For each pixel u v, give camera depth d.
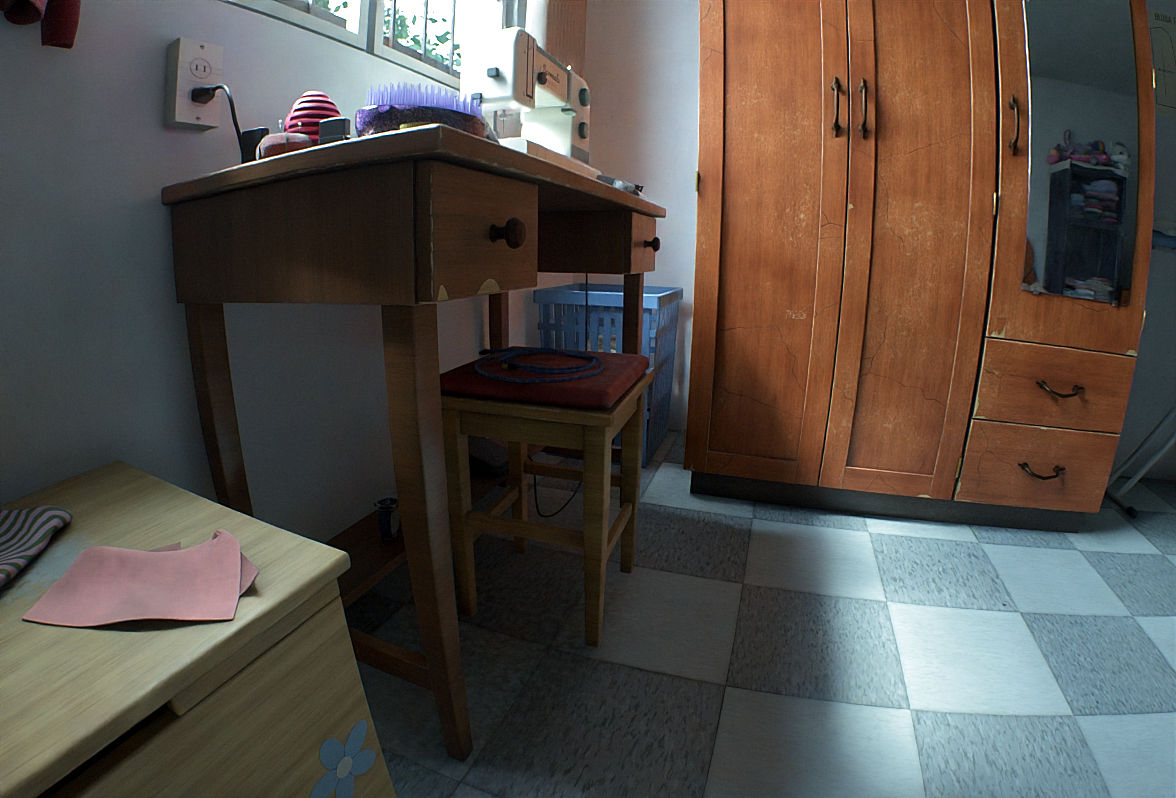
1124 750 0.484
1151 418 1.357
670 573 1.083
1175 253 1.073
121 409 0.532
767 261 1.223
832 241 1.155
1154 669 0.610
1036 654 0.732
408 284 0.449
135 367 0.547
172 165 0.553
